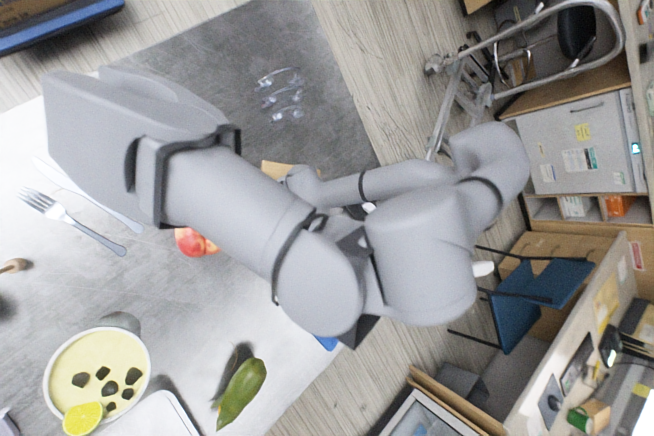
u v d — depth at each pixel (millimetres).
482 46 1708
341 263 207
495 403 2350
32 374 539
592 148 2010
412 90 2077
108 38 1282
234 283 698
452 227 191
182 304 648
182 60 627
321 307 218
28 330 534
